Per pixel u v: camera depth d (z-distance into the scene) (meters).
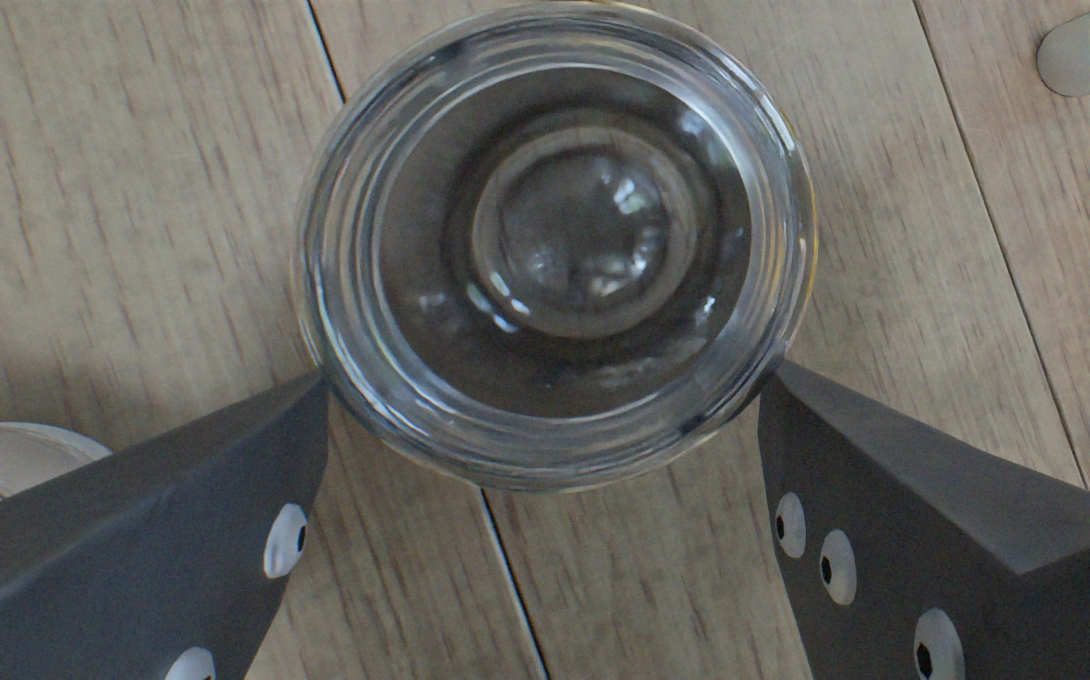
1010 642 0.057
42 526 0.056
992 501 0.067
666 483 0.220
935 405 0.244
